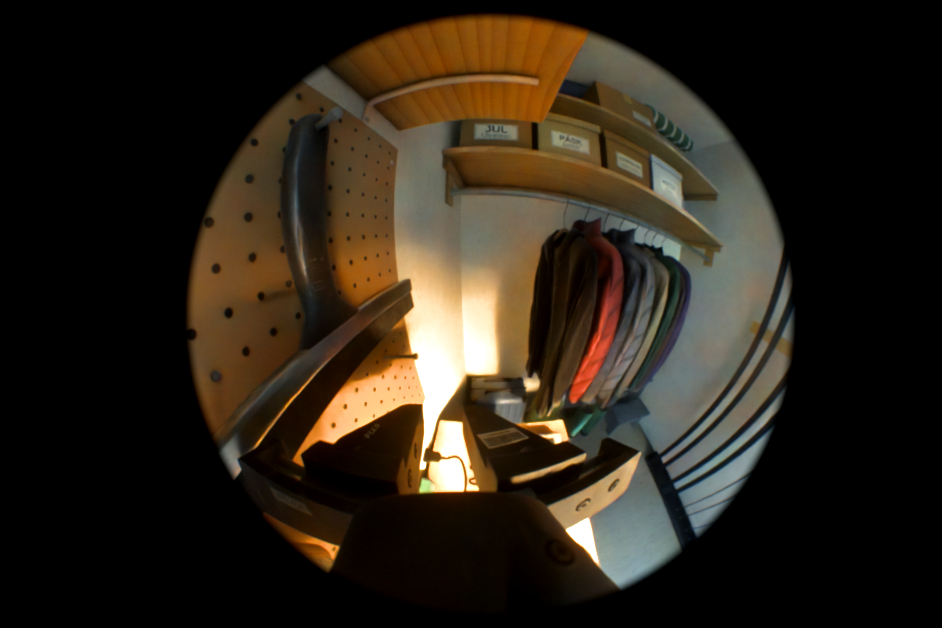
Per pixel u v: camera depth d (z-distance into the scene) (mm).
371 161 114
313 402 55
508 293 974
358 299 151
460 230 816
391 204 183
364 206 132
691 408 574
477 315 1034
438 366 539
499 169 503
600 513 484
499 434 74
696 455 357
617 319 454
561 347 584
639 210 593
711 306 529
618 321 473
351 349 97
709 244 468
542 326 869
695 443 382
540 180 580
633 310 437
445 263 591
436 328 521
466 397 1228
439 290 540
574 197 710
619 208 691
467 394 1291
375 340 128
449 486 281
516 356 1162
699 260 595
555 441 370
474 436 71
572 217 778
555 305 638
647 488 502
